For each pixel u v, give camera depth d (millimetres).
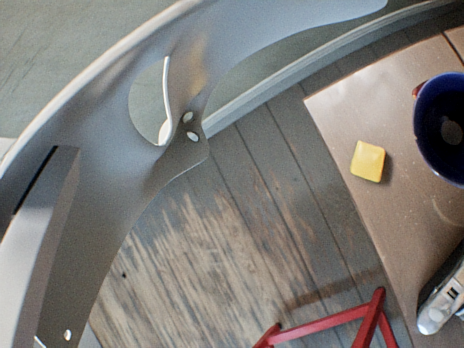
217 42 143
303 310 1340
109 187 142
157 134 1081
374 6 122
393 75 358
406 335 1180
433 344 411
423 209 383
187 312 1595
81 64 528
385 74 362
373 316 979
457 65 315
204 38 133
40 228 72
